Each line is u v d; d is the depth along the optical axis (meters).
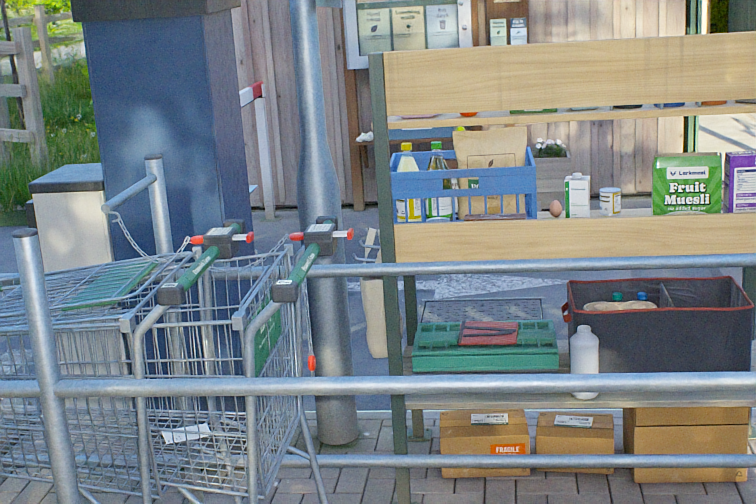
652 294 3.449
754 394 3.108
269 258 6.197
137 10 3.215
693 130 6.992
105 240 3.522
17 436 2.719
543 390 2.044
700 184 2.912
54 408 2.186
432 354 3.274
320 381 2.103
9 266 6.404
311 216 3.531
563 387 2.036
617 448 3.597
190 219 3.409
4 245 6.922
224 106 3.421
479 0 6.787
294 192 7.324
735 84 2.797
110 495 3.509
